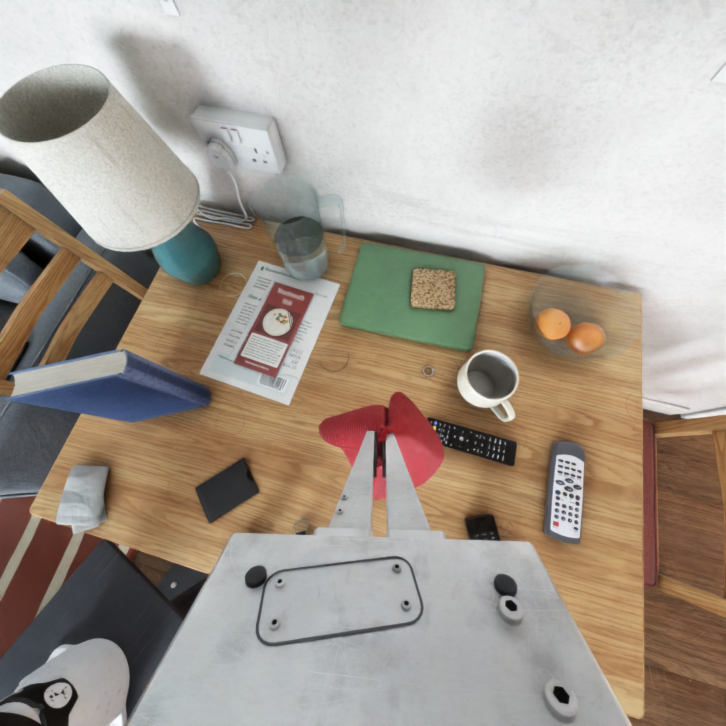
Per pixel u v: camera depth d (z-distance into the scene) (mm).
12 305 1097
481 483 595
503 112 468
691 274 652
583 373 655
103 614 606
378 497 293
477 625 80
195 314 729
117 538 586
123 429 650
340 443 247
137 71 554
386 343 691
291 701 66
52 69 445
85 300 886
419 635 78
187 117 614
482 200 616
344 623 81
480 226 677
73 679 513
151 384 493
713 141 435
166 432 645
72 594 619
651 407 1310
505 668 72
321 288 739
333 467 613
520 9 366
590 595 534
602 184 528
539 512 576
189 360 694
